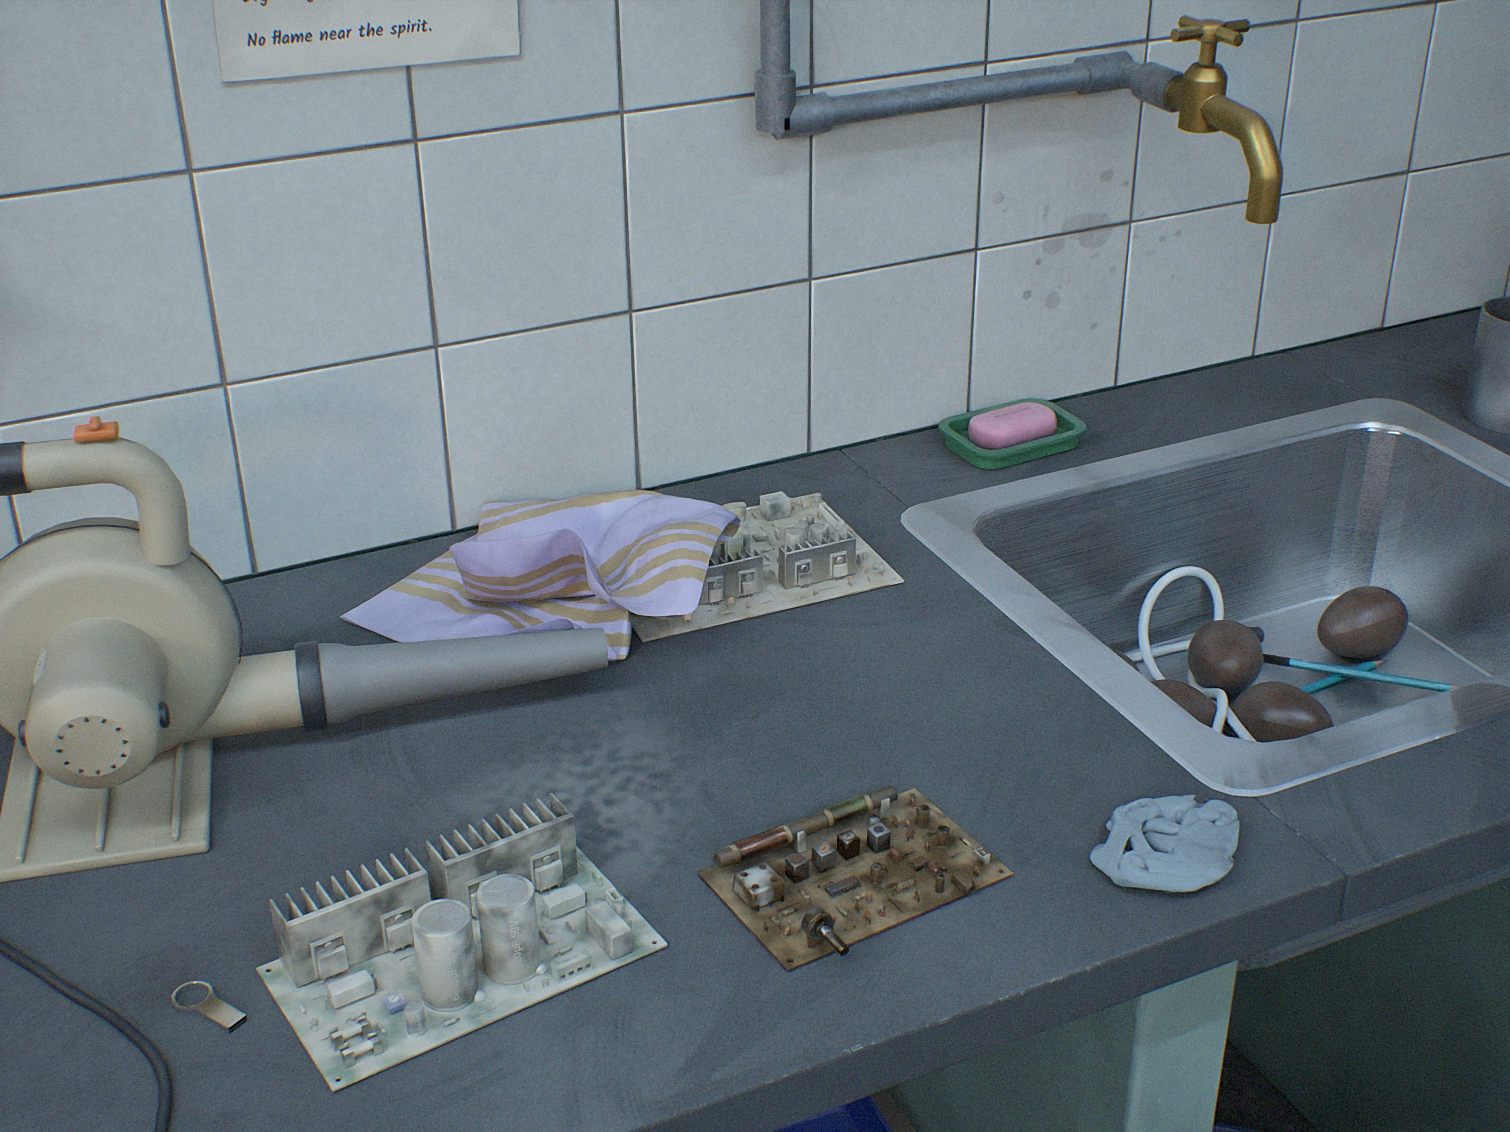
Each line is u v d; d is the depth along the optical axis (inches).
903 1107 57.08
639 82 51.67
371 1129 34.79
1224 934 40.04
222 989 38.16
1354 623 59.64
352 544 54.14
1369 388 64.00
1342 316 67.47
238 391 50.59
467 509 55.29
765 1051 36.47
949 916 39.96
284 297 49.98
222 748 45.72
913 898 40.29
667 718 46.69
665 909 40.24
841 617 50.92
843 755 45.21
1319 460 61.30
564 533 48.95
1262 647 61.67
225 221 48.39
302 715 44.69
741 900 40.29
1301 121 62.60
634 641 49.93
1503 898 65.61
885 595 51.95
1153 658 61.13
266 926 39.87
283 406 51.34
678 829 42.71
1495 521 58.30
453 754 45.40
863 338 58.76
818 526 53.21
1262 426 61.21
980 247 59.19
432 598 51.41
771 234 55.64
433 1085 35.76
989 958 38.77
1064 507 57.28
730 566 51.05
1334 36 61.61
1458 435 60.47
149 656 41.80
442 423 53.77
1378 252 66.84
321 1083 35.83
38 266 46.85
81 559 41.53
